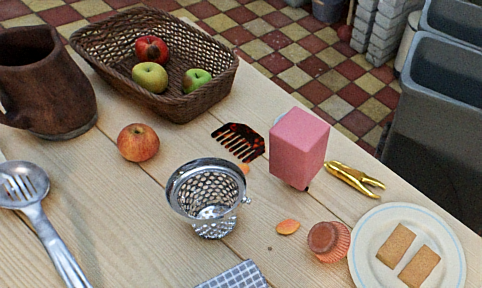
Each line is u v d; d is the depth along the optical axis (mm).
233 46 2148
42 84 615
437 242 762
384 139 1755
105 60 854
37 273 567
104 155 711
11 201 610
